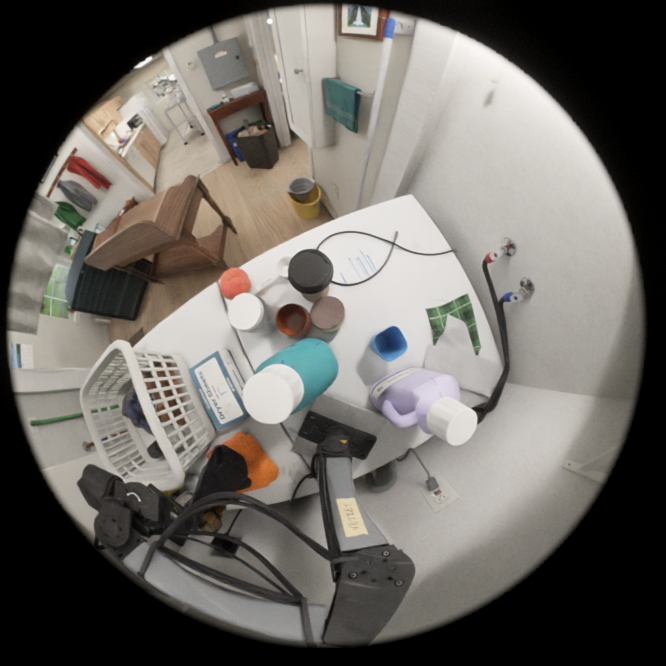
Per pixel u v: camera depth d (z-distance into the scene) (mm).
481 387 442
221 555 252
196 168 1698
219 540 300
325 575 185
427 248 501
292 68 325
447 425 196
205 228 1580
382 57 141
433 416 231
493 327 534
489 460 307
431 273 494
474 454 365
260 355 480
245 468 389
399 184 561
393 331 412
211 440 429
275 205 1582
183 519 77
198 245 991
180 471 243
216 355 419
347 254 501
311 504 492
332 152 898
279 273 466
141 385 261
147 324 1499
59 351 607
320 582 163
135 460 376
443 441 505
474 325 476
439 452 468
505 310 452
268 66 548
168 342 487
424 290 489
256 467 422
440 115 250
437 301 486
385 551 91
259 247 1541
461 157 312
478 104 135
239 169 1655
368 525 135
